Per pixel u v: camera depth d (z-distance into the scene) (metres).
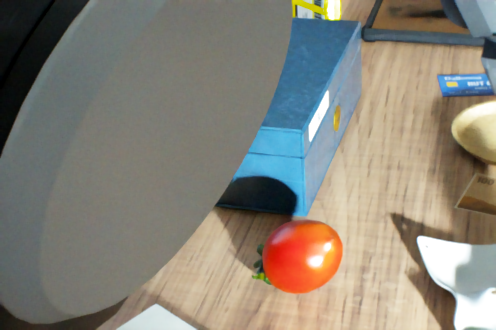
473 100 0.956
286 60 0.864
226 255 0.747
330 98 0.830
